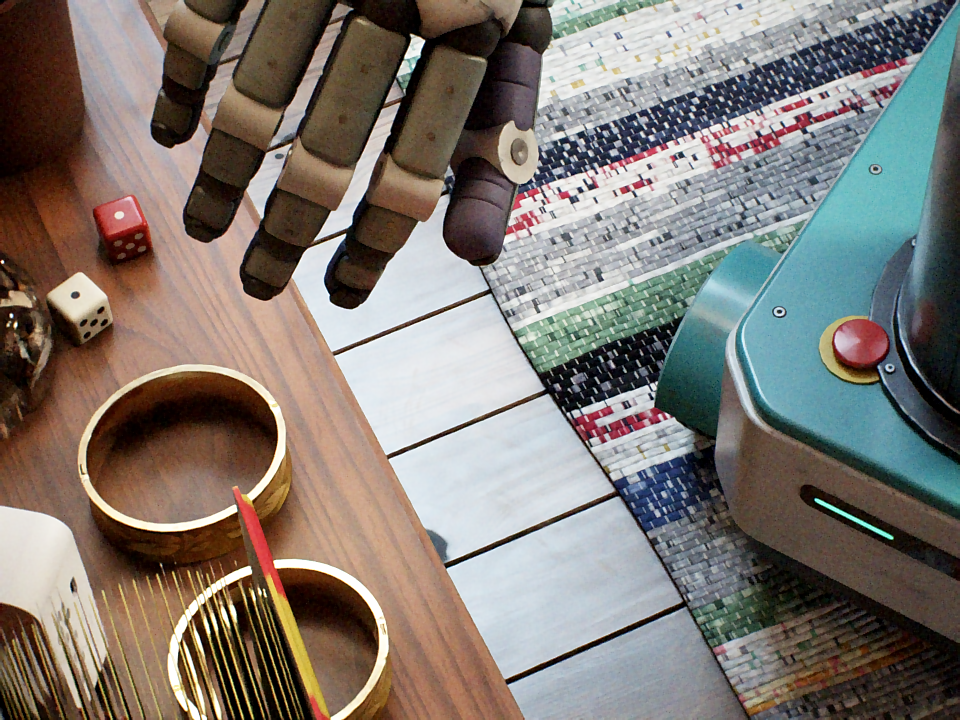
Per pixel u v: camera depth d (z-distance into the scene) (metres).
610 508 1.646
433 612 0.774
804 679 1.567
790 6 1.878
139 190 0.869
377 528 0.791
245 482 0.802
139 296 0.844
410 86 0.622
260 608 0.476
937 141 1.300
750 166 1.794
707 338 1.566
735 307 1.567
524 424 1.684
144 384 0.799
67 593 0.709
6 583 0.686
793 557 1.520
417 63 0.622
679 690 1.572
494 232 0.630
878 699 1.558
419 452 1.674
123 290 0.846
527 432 1.681
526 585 1.616
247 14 1.896
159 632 0.773
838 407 1.418
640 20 1.874
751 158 1.798
